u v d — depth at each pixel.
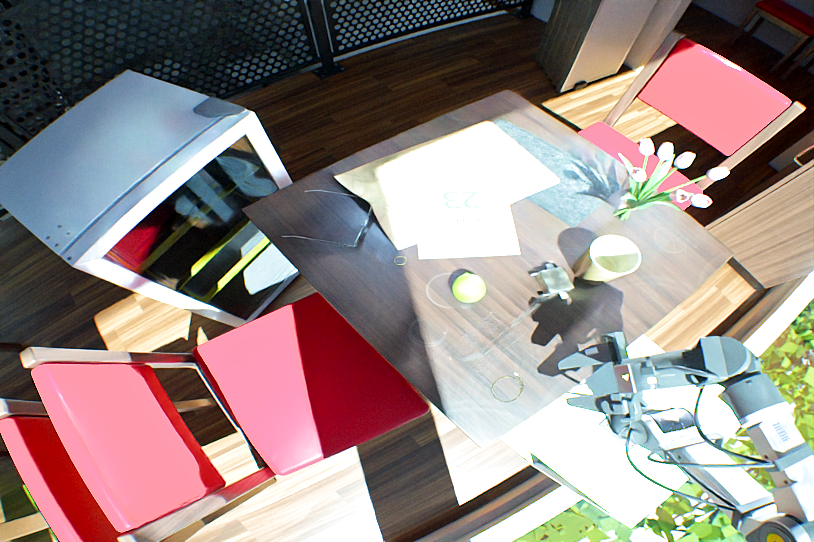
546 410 0.671
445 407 0.634
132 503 0.457
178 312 1.436
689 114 0.990
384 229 0.744
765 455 0.323
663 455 0.468
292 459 0.821
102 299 1.450
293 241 0.748
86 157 0.700
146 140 0.712
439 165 0.814
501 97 0.903
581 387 0.686
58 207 0.653
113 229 0.640
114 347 1.375
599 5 1.300
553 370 0.657
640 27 1.605
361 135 1.763
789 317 1.291
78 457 0.458
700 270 0.730
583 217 0.769
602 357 0.521
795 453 0.299
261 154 0.853
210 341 0.930
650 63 0.962
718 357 0.392
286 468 0.813
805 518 0.249
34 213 0.648
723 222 1.387
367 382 0.892
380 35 3.732
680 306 1.455
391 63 1.976
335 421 0.856
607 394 0.510
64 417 0.482
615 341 0.518
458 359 0.665
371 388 0.886
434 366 0.661
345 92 1.881
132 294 1.461
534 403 0.636
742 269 1.473
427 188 0.791
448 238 0.750
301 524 1.144
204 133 0.715
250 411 0.861
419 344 0.675
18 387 1.290
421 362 0.663
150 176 0.676
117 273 0.714
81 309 1.432
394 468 1.231
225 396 0.875
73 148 0.712
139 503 0.467
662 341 1.401
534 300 0.706
